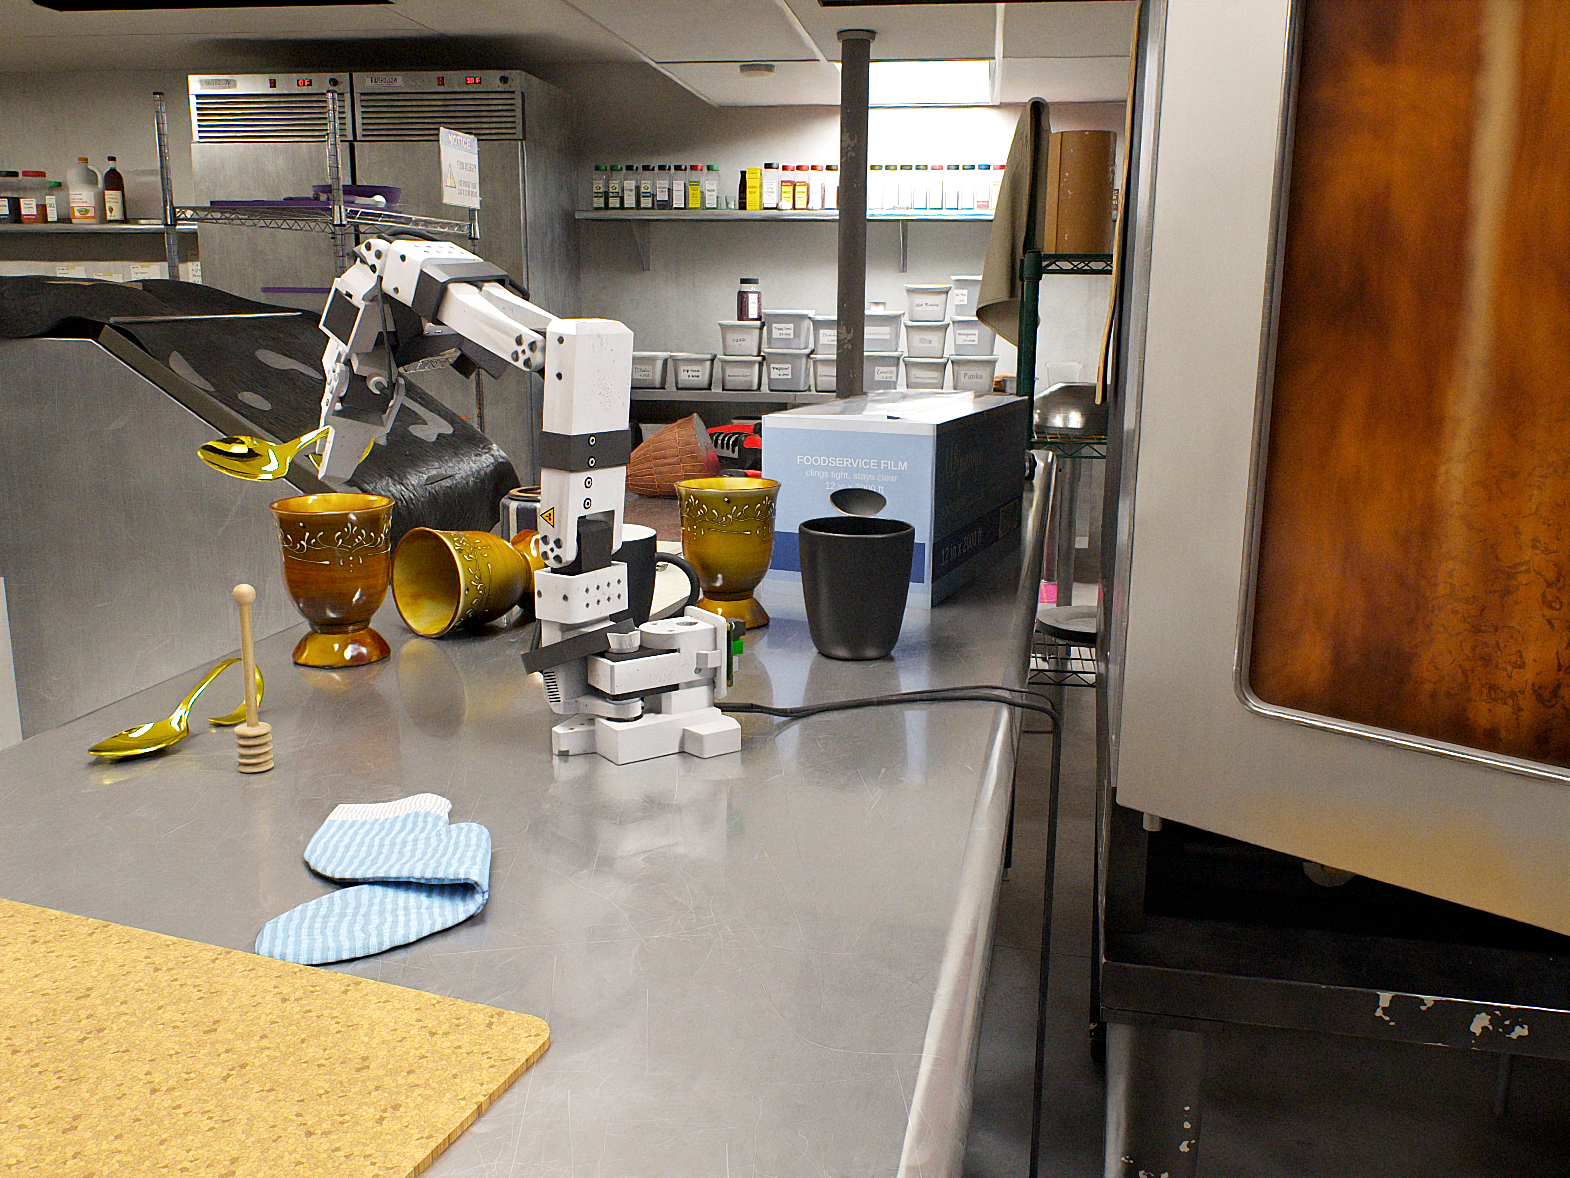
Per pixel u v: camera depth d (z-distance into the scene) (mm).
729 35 4321
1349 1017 975
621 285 6241
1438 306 799
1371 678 859
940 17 3997
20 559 2584
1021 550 1502
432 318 826
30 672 2633
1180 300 899
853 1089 488
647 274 6213
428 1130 456
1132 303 1162
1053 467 2282
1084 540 5588
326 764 814
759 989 557
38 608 2600
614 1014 537
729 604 1145
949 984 565
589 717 857
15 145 6523
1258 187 853
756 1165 446
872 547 1015
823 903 636
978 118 5864
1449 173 785
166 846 694
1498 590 800
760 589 1297
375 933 593
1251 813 920
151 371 2464
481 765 815
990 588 1310
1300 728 887
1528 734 801
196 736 863
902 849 698
